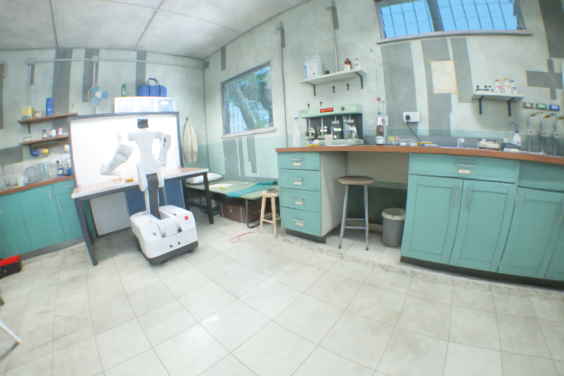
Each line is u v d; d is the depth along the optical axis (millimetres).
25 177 1369
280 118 2602
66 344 608
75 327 746
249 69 2785
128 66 2446
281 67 2394
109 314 938
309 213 1873
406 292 1131
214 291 1293
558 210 621
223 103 3351
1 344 388
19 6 630
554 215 644
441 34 1238
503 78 1025
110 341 743
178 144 2792
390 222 1709
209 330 952
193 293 1260
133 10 1539
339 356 773
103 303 1021
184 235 1748
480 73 1149
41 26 1004
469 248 1064
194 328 956
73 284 1132
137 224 1542
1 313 557
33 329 587
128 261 1609
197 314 1067
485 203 967
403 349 738
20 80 1216
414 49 1456
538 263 724
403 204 1857
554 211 643
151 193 1771
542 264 701
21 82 1235
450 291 1035
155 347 785
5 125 1180
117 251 1781
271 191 2196
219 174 3735
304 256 1728
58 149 1860
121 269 1466
